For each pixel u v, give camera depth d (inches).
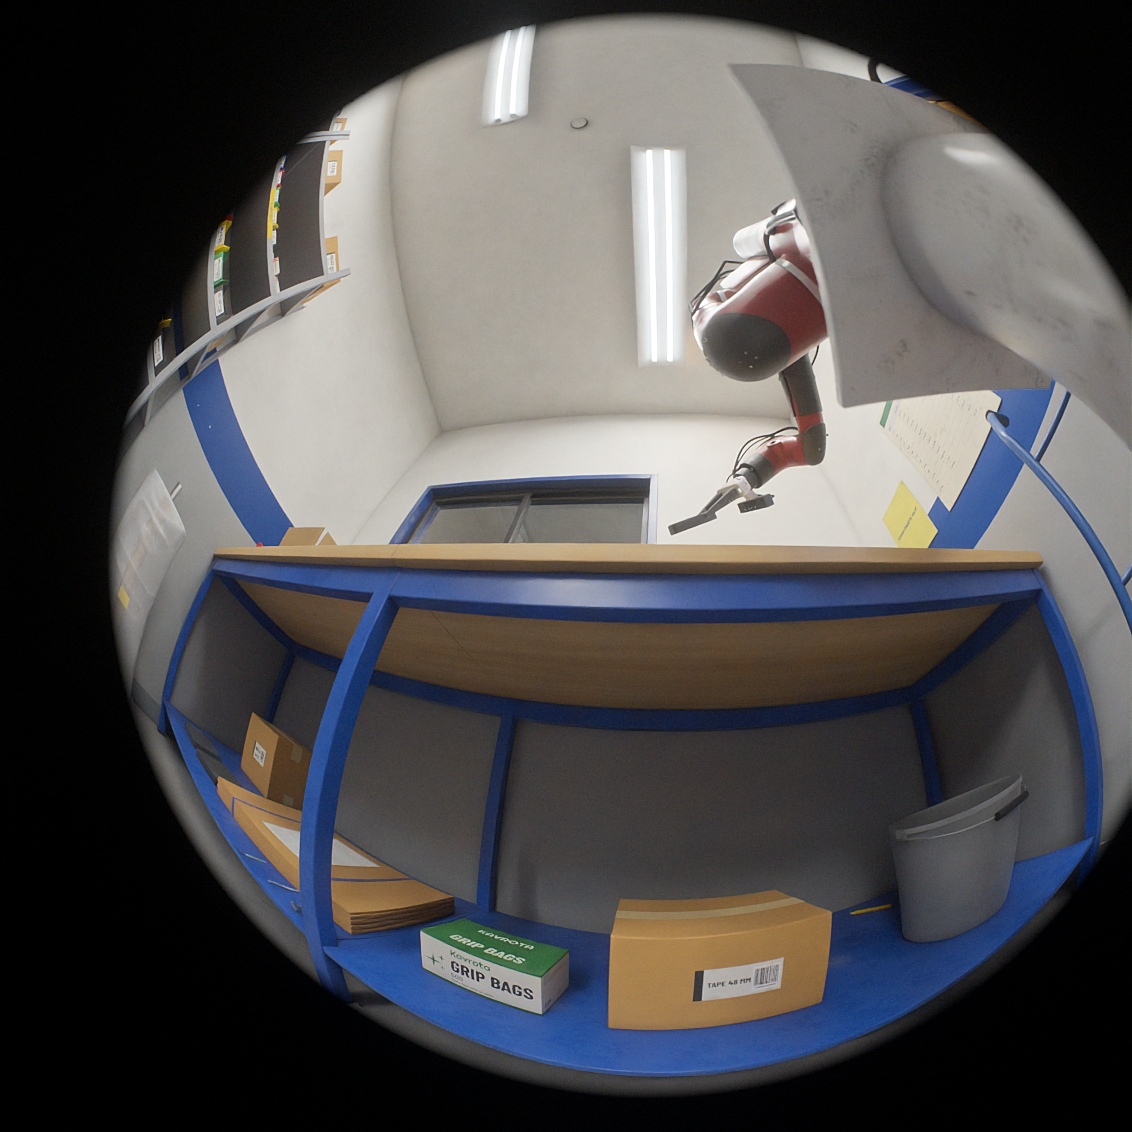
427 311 64.51
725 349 15.42
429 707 36.64
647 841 27.15
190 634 13.39
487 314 68.43
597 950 14.71
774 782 30.88
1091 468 9.40
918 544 38.88
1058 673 12.94
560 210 49.09
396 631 26.67
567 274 62.52
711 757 33.60
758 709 35.68
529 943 10.28
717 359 16.36
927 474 35.90
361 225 30.59
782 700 34.49
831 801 28.21
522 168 37.93
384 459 69.46
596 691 32.59
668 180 42.07
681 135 32.82
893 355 5.80
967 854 8.01
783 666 27.41
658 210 49.27
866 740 32.60
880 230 3.60
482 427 93.09
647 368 82.12
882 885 18.84
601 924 19.90
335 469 52.51
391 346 62.04
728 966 7.41
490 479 72.06
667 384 85.39
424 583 18.12
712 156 37.27
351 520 59.44
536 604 17.13
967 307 3.23
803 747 33.33
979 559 17.08
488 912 18.26
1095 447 8.35
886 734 32.59
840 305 5.23
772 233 10.89
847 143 2.04
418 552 18.75
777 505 62.92
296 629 33.25
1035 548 17.98
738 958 7.76
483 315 68.48
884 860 21.22
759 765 32.47
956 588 16.60
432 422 88.76
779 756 32.95
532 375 83.01
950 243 2.24
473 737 34.56
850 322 5.47
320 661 37.32
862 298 4.98
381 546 19.29
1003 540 22.78
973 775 20.65
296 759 21.32
